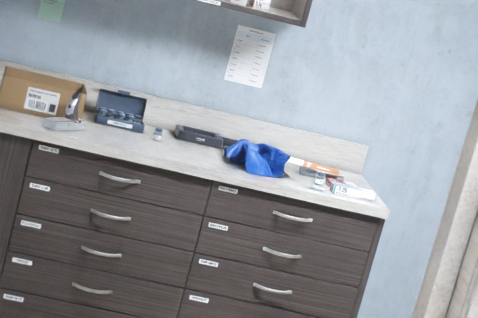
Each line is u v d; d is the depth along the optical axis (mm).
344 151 4768
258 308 4381
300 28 4676
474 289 1481
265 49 4678
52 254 4269
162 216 4278
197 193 4273
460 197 1502
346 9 4678
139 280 4318
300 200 4313
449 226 1514
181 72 4668
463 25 4733
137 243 4290
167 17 4620
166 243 4300
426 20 4715
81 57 4620
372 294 4923
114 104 4571
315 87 4728
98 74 4639
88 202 4244
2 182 4201
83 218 4253
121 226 4272
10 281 4275
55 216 4243
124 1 4593
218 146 4593
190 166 4231
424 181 4847
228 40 4659
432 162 4834
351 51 4713
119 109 4575
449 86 4777
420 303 1552
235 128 4709
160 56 4648
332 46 4702
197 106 4678
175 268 4321
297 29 4676
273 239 4333
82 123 4419
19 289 4284
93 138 4243
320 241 4360
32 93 4332
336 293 4397
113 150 4194
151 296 4334
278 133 4729
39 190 4219
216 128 4702
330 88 4734
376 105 4765
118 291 4319
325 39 4694
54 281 4290
